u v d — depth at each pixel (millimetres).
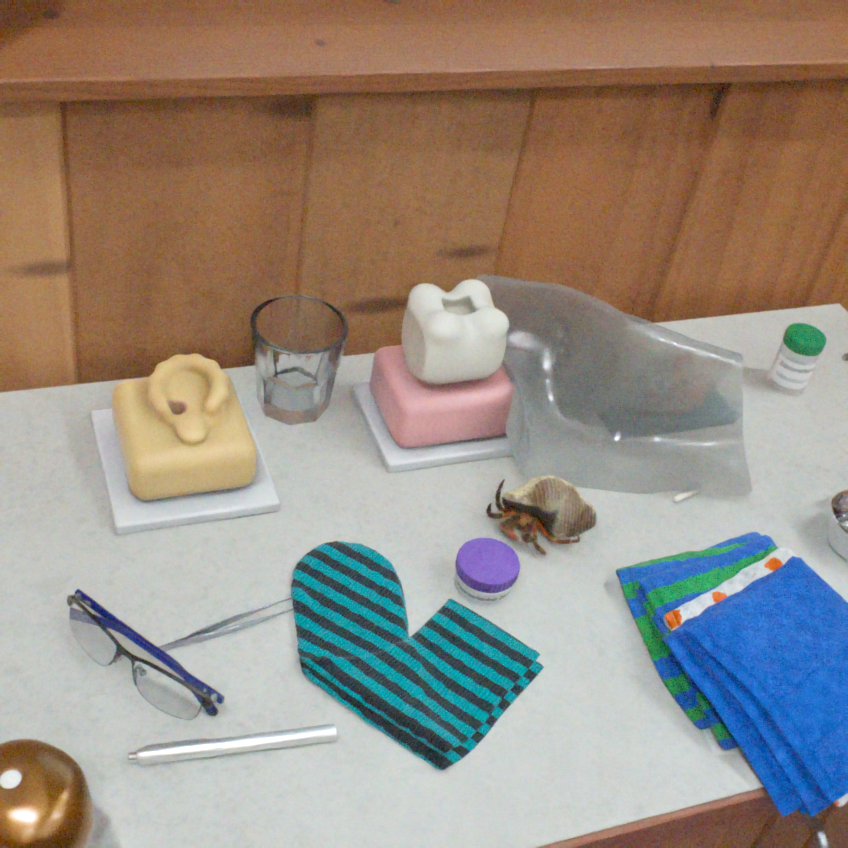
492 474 1053
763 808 860
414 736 827
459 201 1104
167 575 916
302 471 1022
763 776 844
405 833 782
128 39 941
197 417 946
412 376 1031
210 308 1091
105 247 1012
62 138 939
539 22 1082
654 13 1137
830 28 1172
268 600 912
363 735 834
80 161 953
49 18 949
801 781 838
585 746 853
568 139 1099
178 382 978
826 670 869
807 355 1163
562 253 1190
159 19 976
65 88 883
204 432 937
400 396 1017
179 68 916
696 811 826
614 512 1038
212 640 877
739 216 1238
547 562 982
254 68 934
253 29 986
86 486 974
